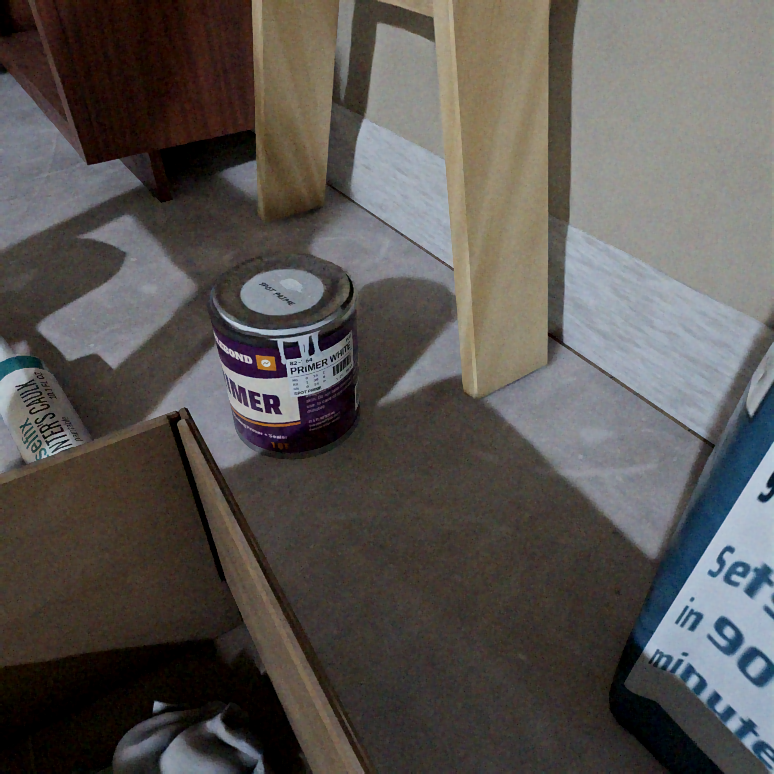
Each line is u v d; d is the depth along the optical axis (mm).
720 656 273
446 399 551
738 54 399
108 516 274
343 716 175
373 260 727
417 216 738
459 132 419
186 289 679
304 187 767
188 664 371
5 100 1144
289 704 259
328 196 853
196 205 830
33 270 707
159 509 287
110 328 626
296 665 185
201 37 750
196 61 762
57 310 649
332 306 434
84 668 332
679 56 430
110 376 571
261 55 610
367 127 766
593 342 581
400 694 363
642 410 541
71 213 811
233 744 314
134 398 549
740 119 413
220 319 438
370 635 389
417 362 588
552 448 508
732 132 420
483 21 398
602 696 362
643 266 515
